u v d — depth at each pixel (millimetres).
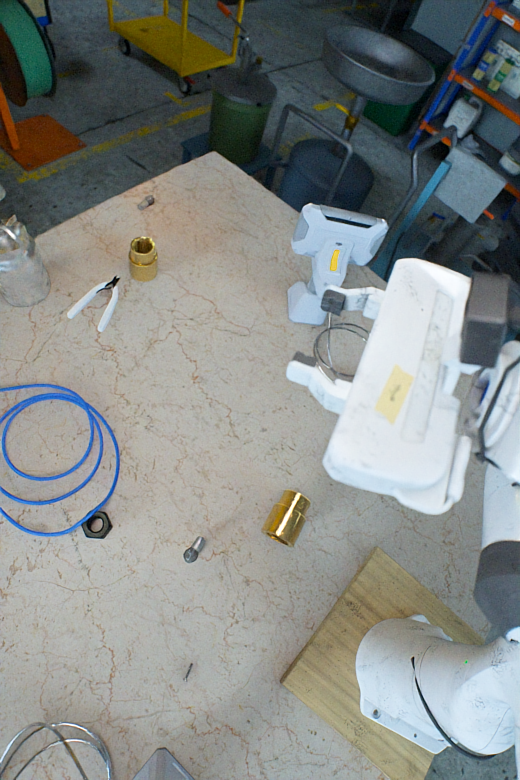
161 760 455
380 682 517
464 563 708
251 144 1859
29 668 486
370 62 1392
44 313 729
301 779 500
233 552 627
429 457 232
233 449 705
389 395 253
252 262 909
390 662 513
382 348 273
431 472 227
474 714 369
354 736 526
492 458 235
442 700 398
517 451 205
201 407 725
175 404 715
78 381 689
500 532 279
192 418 712
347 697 549
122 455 653
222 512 652
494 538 282
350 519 698
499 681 342
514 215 2220
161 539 609
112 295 772
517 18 2077
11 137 1915
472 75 2458
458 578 692
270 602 605
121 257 829
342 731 526
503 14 2084
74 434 647
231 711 521
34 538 561
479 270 2407
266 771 495
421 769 524
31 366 678
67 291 762
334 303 313
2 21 1467
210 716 512
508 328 1490
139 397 705
